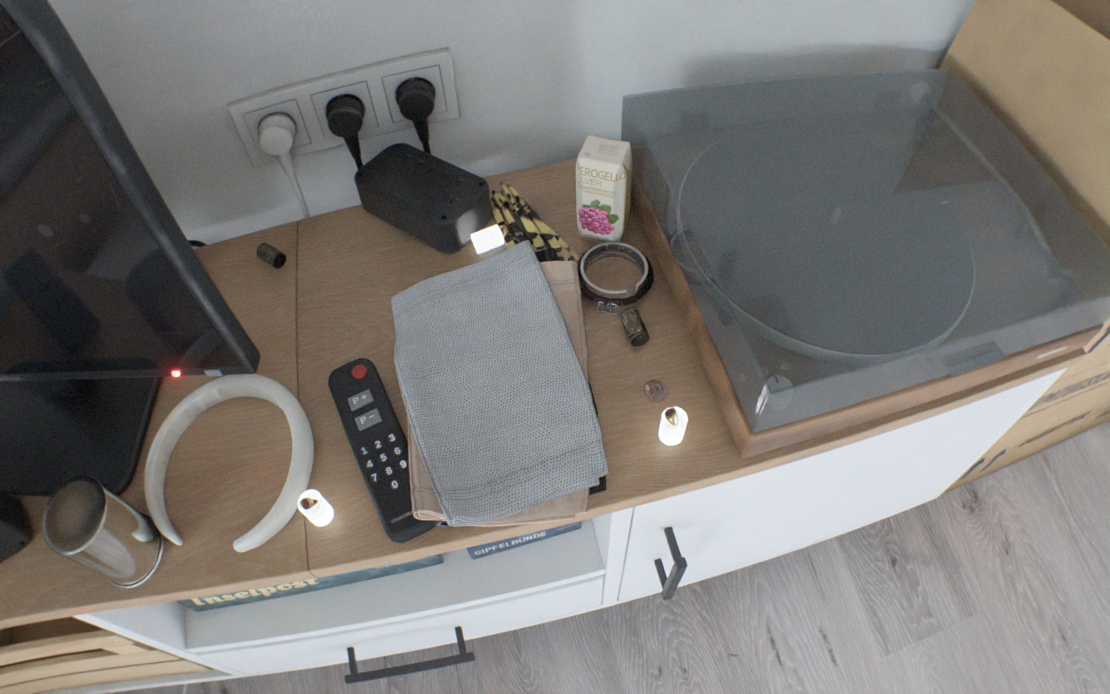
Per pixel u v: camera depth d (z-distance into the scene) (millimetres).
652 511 544
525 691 882
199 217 672
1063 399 790
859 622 909
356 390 537
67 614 453
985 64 621
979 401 563
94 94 264
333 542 482
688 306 541
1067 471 1014
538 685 886
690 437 522
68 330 408
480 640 924
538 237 618
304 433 513
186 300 387
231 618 645
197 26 498
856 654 883
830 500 679
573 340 565
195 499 501
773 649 898
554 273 590
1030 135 583
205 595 471
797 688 863
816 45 684
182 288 377
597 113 707
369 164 644
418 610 654
